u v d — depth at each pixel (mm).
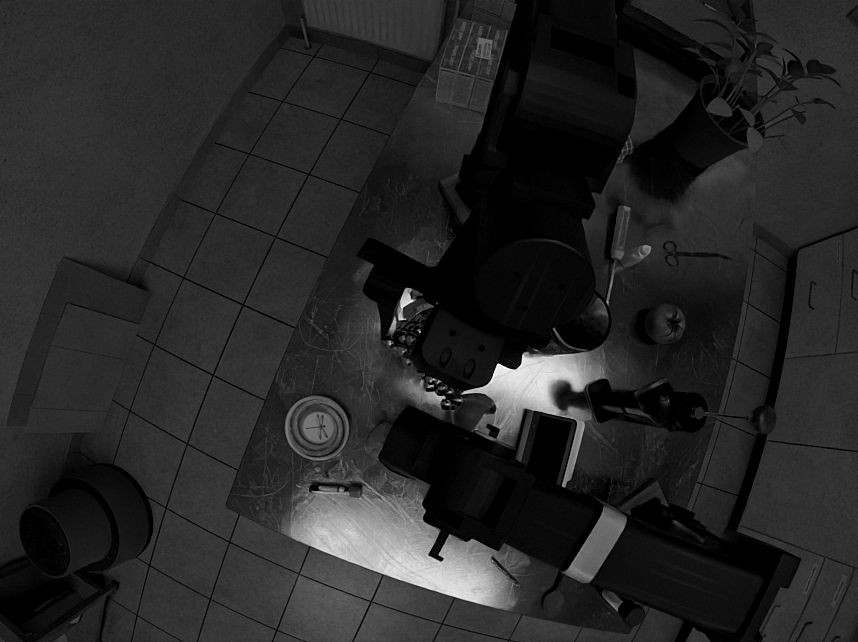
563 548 242
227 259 1515
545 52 179
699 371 647
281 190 1570
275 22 1534
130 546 1191
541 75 178
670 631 1410
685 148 682
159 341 1449
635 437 622
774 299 1676
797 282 1554
